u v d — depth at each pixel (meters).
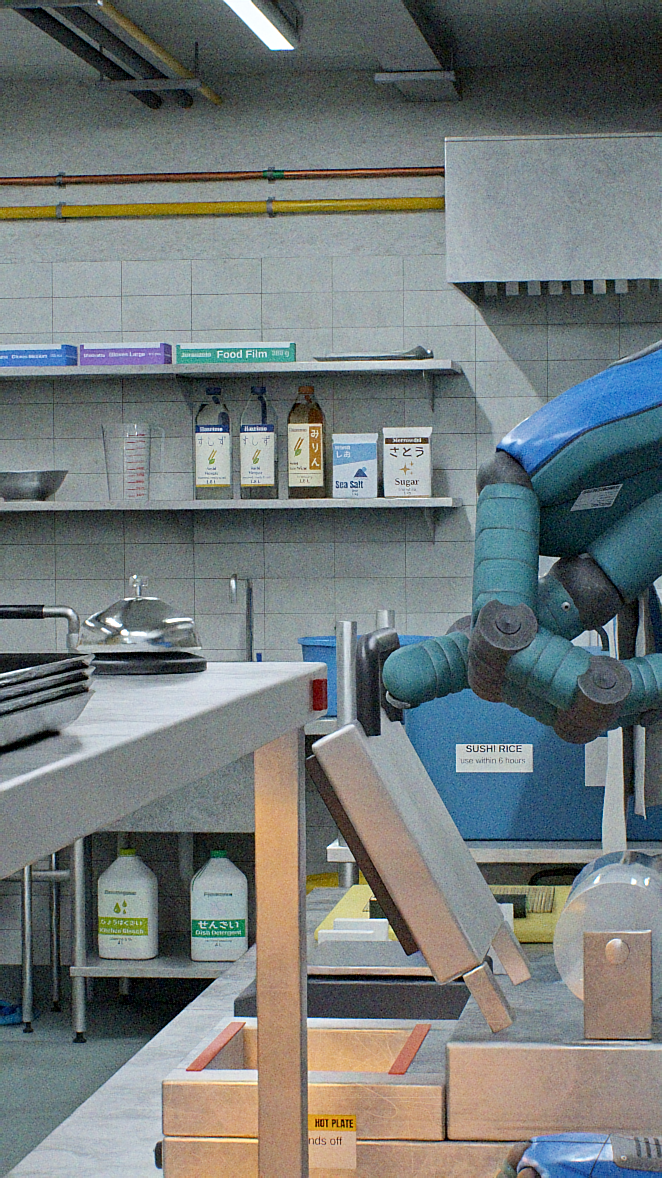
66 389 8.502
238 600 8.455
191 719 1.475
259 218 8.418
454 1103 2.177
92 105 8.470
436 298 8.360
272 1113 1.971
